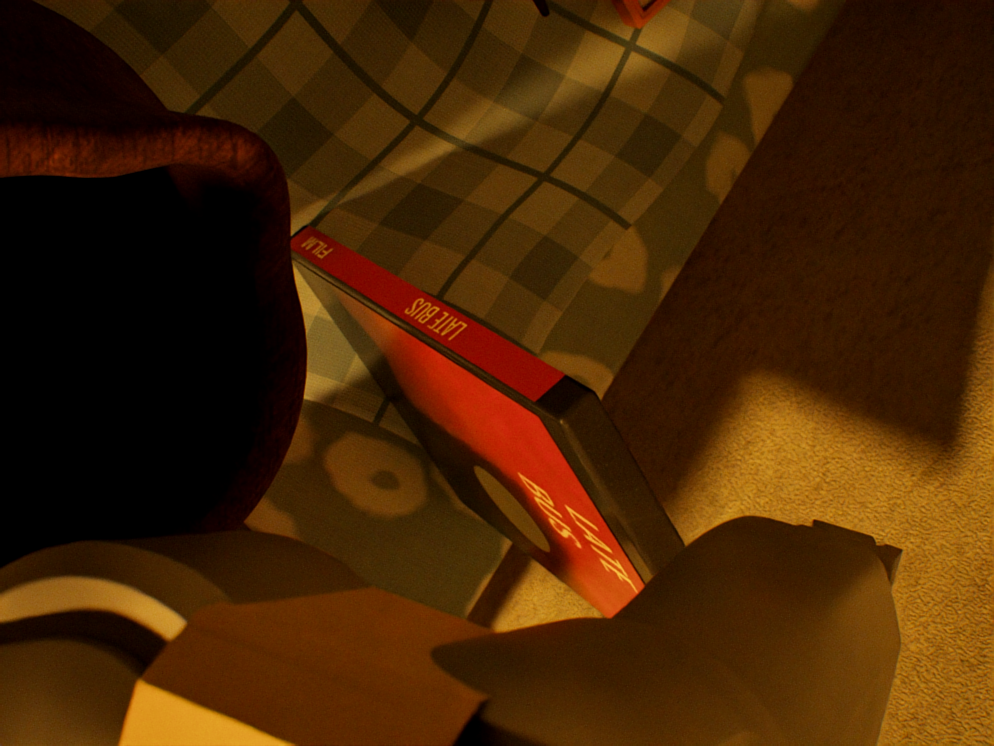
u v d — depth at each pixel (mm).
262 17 453
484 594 657
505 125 513
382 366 481
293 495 515
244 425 295
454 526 558
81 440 352
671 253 574
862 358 568
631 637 187
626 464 358
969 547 500
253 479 296
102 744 154
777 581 228
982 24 601
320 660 155
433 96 494
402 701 151
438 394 437
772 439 581
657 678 172
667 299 659
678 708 167
